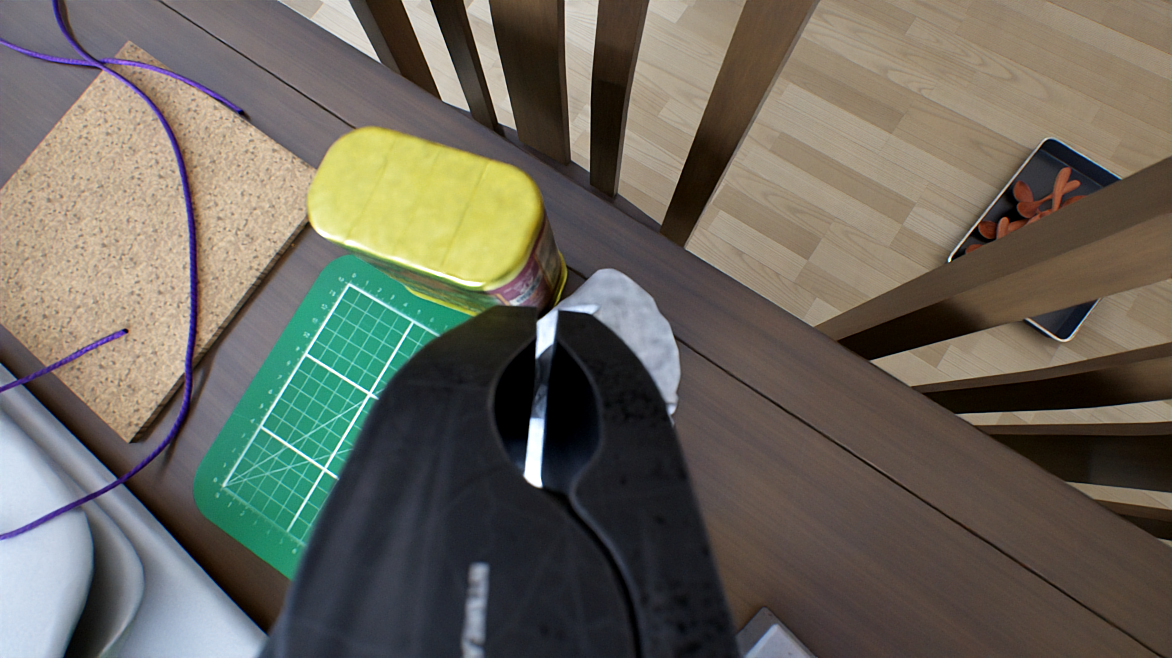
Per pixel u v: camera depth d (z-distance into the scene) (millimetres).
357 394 231
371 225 154
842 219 987
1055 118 981
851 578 198
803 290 969
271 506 225
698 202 333
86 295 254
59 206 266
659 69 1091
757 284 980
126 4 294
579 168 448
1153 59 982
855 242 976
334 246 249
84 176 268
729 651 52
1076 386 246
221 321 243
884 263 962
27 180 272
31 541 208
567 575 57
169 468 236
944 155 990
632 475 73
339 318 239
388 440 71
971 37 1030
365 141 162
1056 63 1001
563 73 338
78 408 247
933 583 195
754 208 1010
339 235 155
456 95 1132
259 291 249
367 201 157
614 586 57
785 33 194
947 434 204
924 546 198
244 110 271
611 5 256
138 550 220
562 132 399
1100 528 192
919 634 192
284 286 248
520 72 359
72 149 272
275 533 222
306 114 266
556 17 290
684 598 57
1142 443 255
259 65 276
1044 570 192
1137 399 229
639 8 247
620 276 215
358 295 240
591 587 56
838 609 197
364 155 161
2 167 281
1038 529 194
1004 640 189
